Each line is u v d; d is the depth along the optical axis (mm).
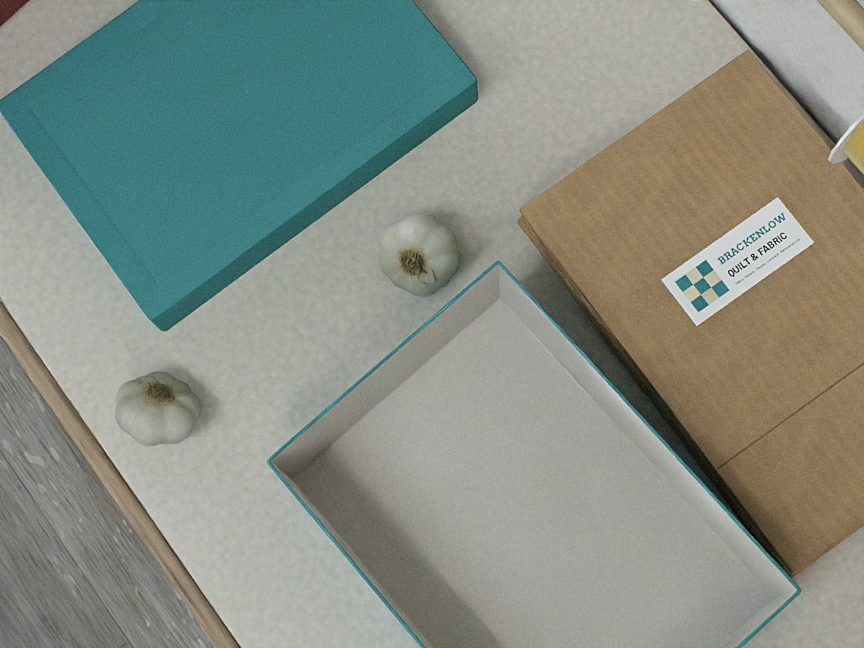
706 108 863
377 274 884
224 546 853
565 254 849
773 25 863
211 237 866
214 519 857
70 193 877
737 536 785
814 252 839
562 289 874
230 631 843
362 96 879
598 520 840
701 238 846
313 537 851
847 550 829
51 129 888
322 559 848
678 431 833
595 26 910
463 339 869
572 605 830
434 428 858
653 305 839
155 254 866
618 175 858
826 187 847
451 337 865
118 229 871
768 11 857
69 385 882
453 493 849
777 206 846
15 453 1816
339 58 886
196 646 1748
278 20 894
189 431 845
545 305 873
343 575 845
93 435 876
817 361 825
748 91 864
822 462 812
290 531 853
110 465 869
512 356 865
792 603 824
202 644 1748
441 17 919
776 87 863
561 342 811
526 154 895
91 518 1791
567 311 871
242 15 897
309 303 883
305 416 867
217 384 875
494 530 843
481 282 809
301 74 885
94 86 893
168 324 877
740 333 832
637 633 824
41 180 913
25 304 895
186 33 896
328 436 840
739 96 863
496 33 914
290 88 884
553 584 834
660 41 905
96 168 881
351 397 805
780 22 852
